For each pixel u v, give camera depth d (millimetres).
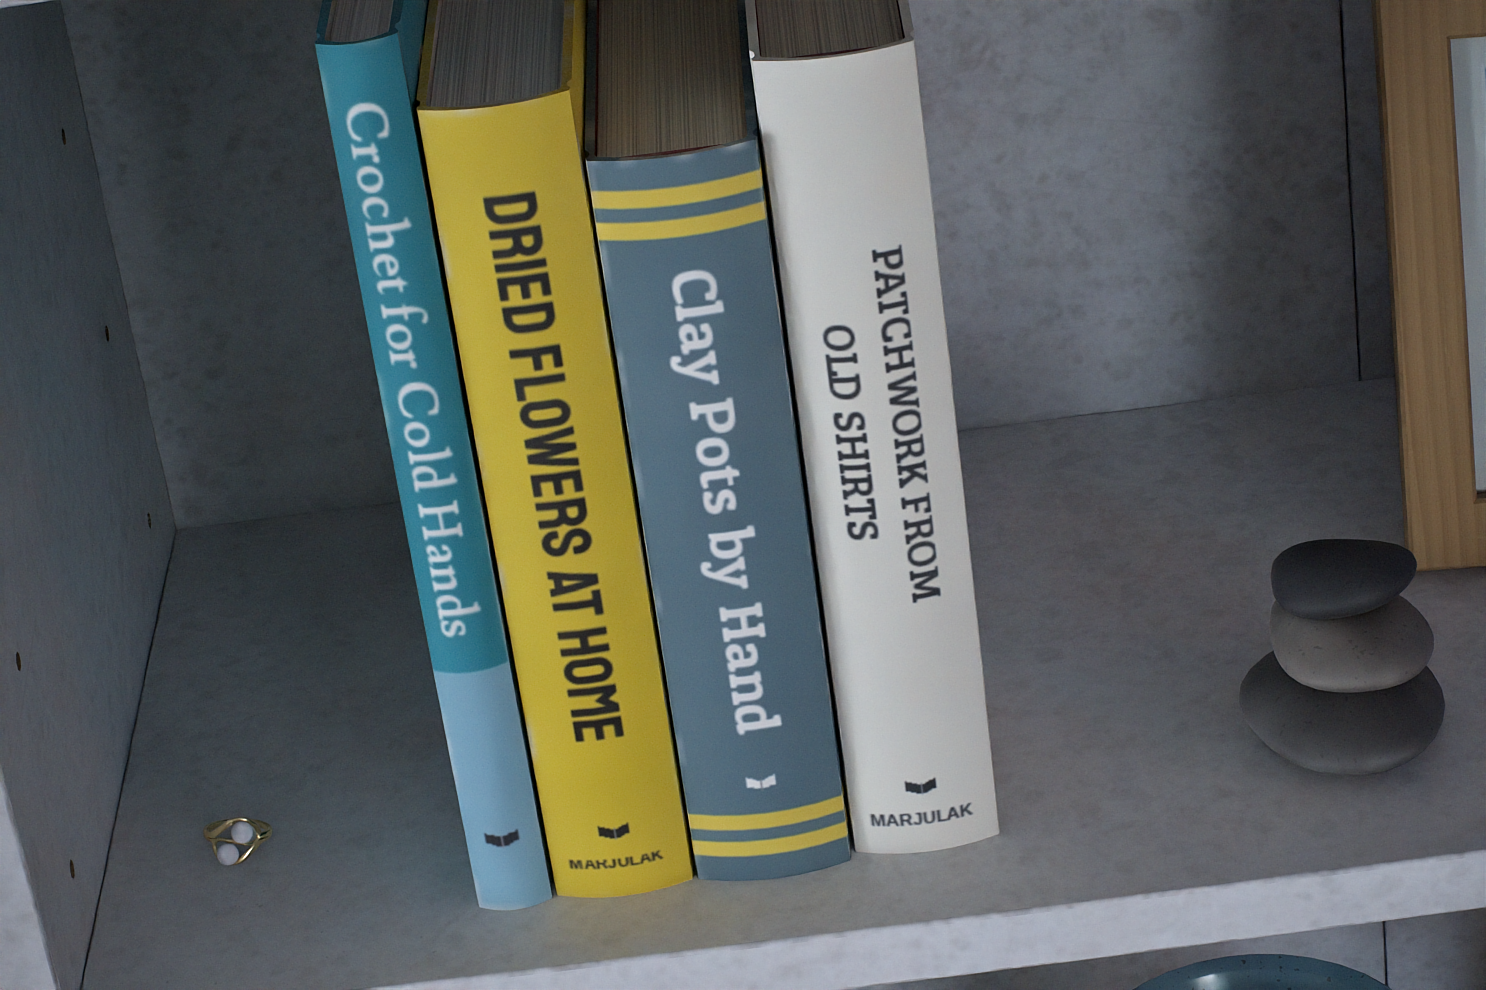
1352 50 1102
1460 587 1041
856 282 880
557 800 946
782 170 869
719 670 927
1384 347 1151
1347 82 1107
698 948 934
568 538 907
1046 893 937
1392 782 961
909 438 902
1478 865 931
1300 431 1131
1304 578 950
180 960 956
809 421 901
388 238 866
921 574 920
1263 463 1117
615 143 877
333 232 1118
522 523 906
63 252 1044
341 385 1143
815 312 885
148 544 1118
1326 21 1097
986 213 1124
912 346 891
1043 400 1155
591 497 903
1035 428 1153
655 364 886
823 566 921
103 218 1108
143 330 1131
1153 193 1122
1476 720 981
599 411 893
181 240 1117
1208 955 1260
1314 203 1126
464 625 917
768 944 933
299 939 958
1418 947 1263
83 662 1006
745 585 915
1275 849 941
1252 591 1053
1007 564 1083
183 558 1147
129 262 1120
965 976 1260
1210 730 993
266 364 1138
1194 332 1146
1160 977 1187
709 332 881
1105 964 1260
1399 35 1001
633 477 912
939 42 1096
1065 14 1093
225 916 972
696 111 888
